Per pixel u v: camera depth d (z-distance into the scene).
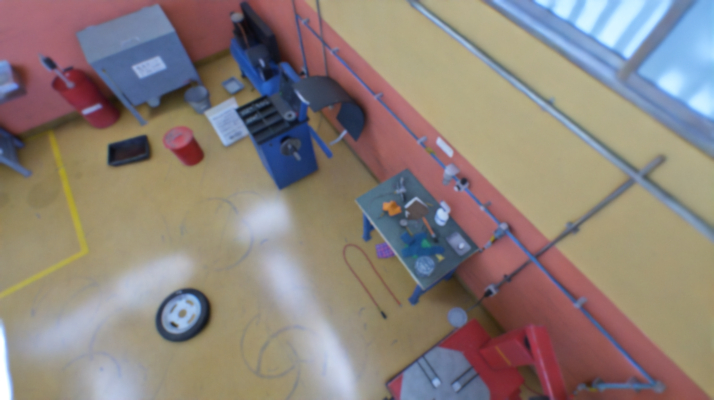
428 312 3.152
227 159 4.032
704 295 1.304
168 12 4.108
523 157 1.740
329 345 3.026
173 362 2.975
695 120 1.066
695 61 1.002
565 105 1.393
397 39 2.142
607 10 1.156
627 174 1.285
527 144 1.673
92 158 4.065
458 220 2.670
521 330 1.853
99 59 3.493
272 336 3.068
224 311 3.181
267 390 2.862
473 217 2.455
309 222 3.616
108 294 3.272
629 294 1.609
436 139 2.344
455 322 2.582
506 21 1.426
